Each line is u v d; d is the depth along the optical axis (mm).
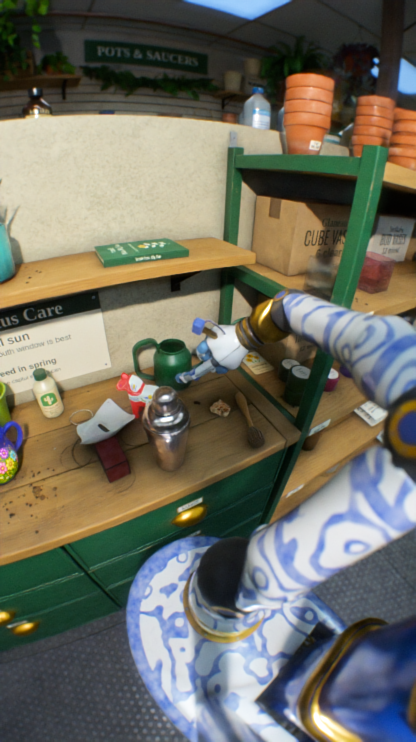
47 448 640
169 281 796
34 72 1582
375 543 198
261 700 377
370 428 1196
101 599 765
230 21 1636
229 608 312
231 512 806
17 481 560
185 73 2212
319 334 339
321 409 797
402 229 889
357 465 216
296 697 254
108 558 622
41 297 468
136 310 795
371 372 233
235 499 763
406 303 651
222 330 508
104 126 518
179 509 635
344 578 1084
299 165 498
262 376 919
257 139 682
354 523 203
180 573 503
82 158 535
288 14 1441
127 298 763
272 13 1457
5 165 471
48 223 574
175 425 512
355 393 854
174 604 454
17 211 529
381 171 379
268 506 962
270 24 1628
